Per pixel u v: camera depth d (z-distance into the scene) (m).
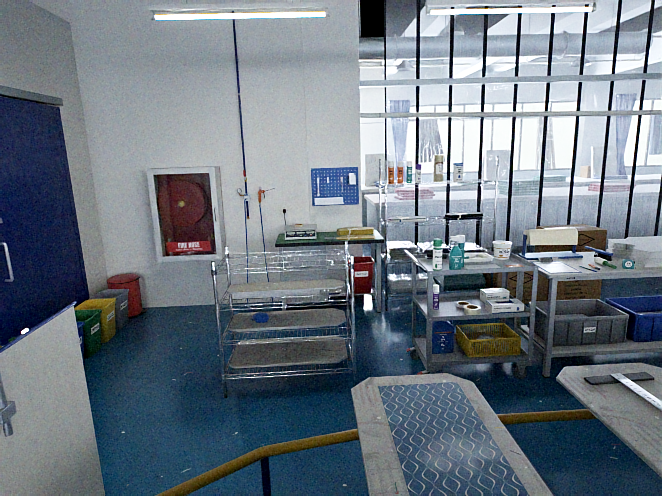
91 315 4.085
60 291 4.022
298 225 4.820
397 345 3.966
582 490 2.242
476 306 3.268
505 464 1.220
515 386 3.230
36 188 3.734
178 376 3.535
